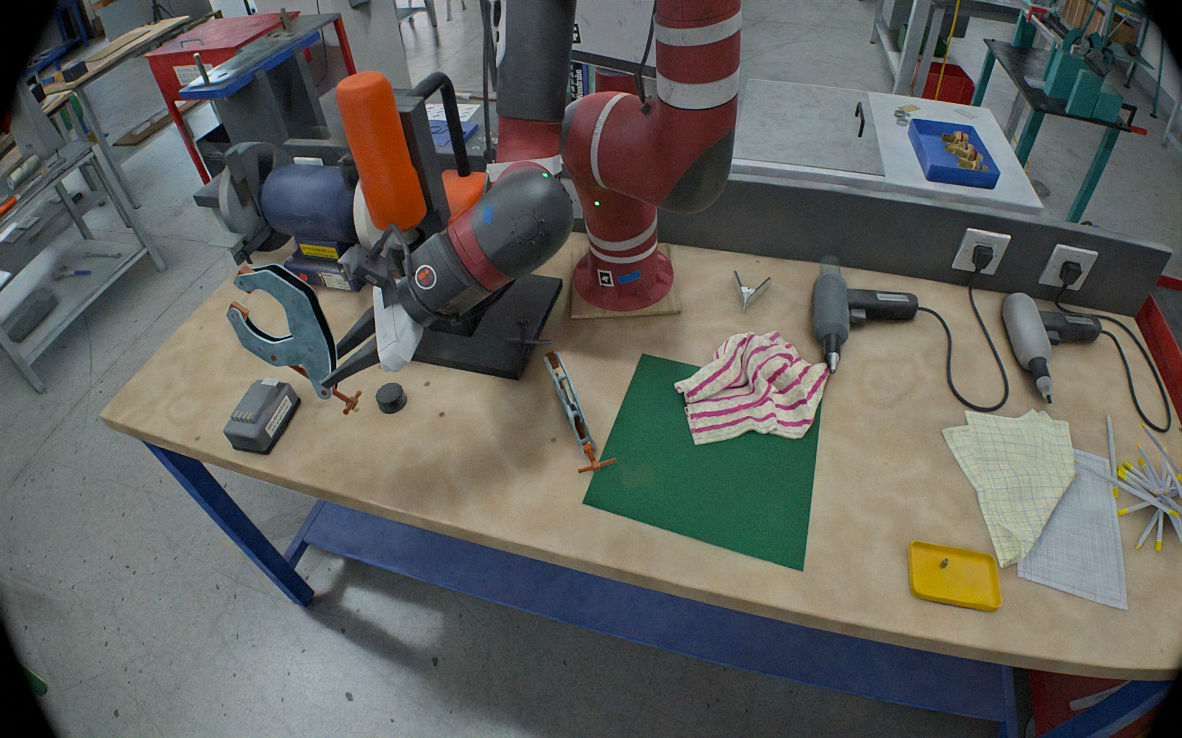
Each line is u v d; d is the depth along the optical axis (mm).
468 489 845
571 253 1236
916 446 857
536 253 591
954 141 1285
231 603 1602
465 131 1759
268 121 1593
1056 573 700
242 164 1083
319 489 860
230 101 1576
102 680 1426
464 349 1019
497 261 581
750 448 868
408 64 4697
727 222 1166
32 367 2368
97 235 3155
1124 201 2899
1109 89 1745
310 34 1692
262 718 1384
